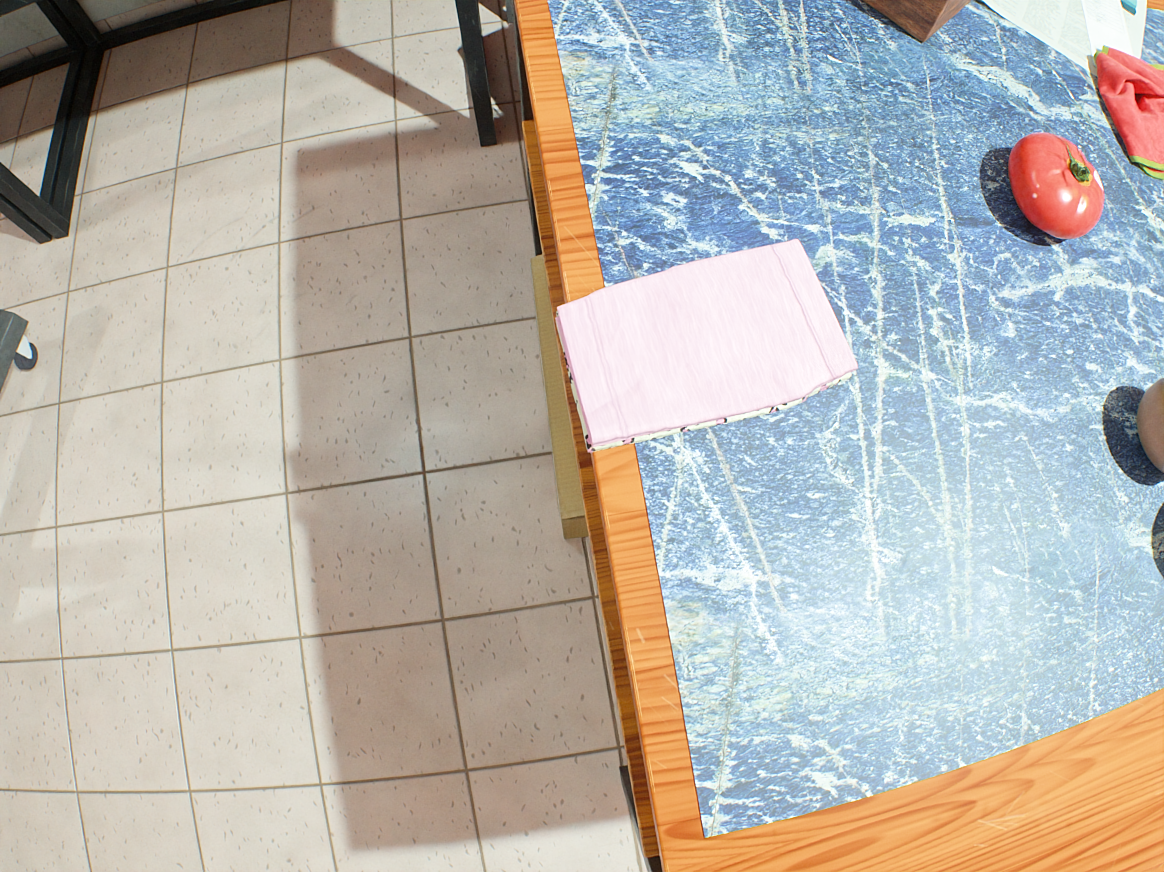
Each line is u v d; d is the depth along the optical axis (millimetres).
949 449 516
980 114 605
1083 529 501
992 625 481
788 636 478
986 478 510
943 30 634
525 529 1406
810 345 517
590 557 1395
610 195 564
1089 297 556
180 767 1253
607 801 1271
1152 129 595
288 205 1588
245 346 1492
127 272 1537
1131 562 494
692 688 467
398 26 1743
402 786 1267
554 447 1137
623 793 1276
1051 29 647
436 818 1253
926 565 492
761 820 444
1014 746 457
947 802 447
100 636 1315
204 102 1673
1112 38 651
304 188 1601
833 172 578
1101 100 623
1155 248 575
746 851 439
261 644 1329
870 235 562
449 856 1233
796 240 541
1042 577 491
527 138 1008
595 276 546
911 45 625
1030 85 620
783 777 452
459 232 1574
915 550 495
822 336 519
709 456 510
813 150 583
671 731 461
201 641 1324
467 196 1600
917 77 613
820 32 623
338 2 1770
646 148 578
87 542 1366
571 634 1355
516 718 1310
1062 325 548
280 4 1770
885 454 513
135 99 1680
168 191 1598
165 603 1341
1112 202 586
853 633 479
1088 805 444
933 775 452
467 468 1435
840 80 607
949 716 463
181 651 1317
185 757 1261
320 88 1683
